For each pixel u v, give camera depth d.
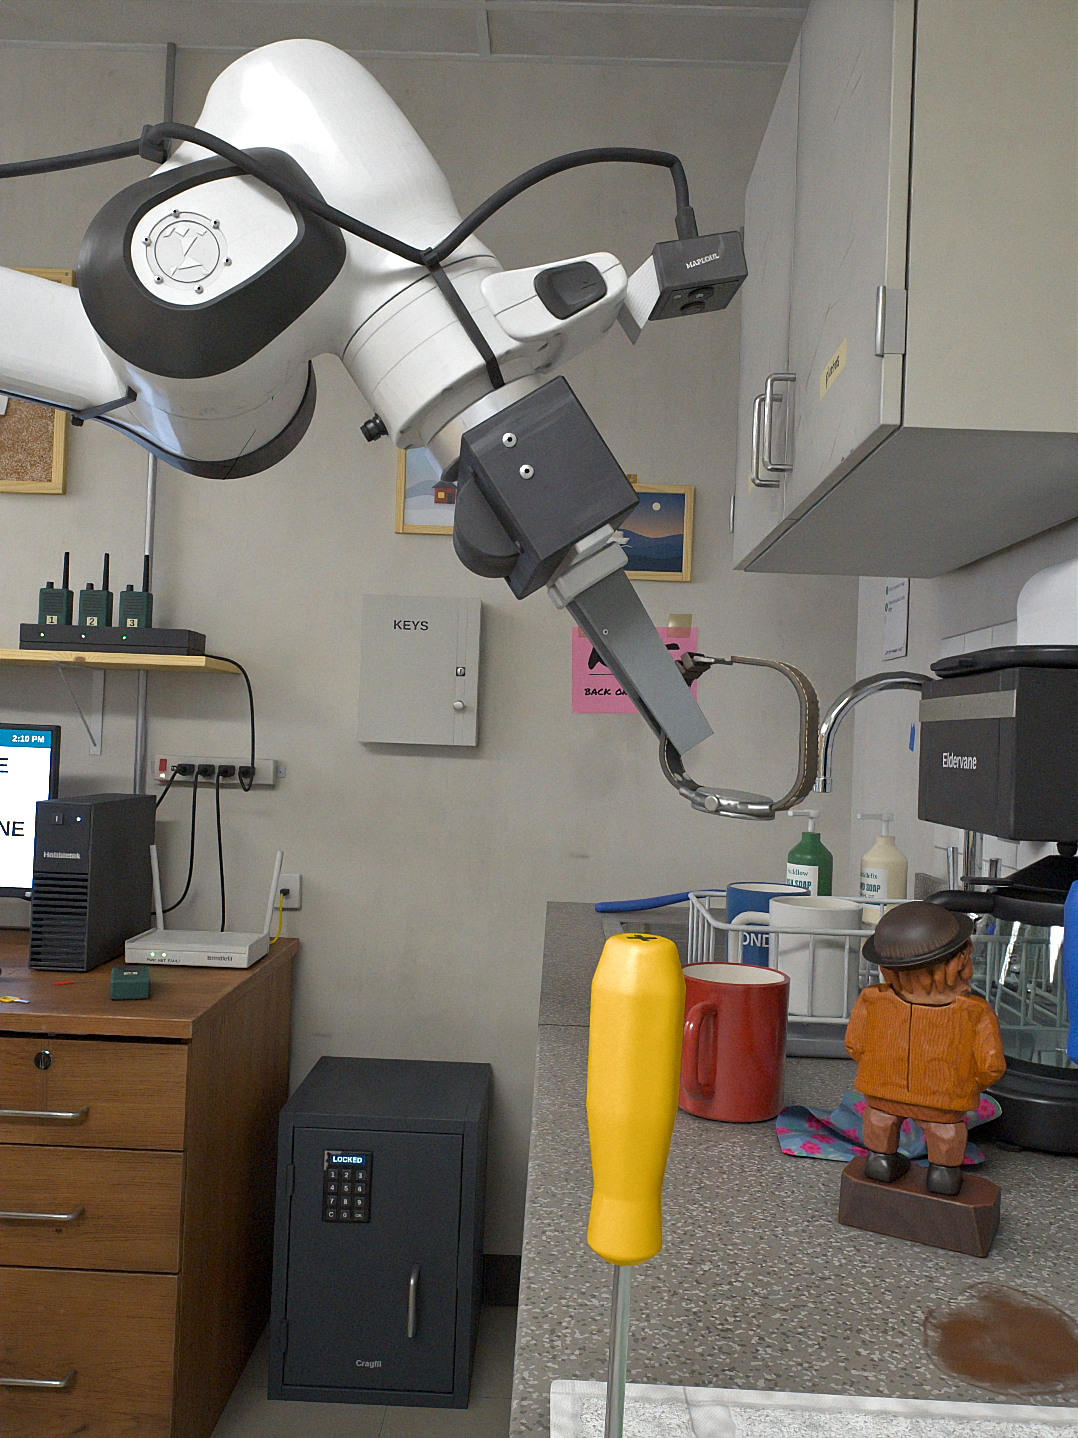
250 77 0.507
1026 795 0.748
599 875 2.400
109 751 2.421
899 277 1.002
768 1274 0.568
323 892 2.408
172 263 0.477
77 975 1.952
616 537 2.403
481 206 0.504
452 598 2.347
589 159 0.523
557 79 2.433
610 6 2.237
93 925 1.991
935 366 0.998
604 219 2.425
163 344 0.483
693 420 2.414
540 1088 0.857
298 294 0.494
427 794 2.408
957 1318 0.530
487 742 2.409
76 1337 1.703
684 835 2.398
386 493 2.422
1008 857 1.538
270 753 2.415
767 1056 0.796
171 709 2.420
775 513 1.486
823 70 1.294
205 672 2.408
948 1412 0.448
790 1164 0.720
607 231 2.425
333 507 2.423
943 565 1.716
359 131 0.507
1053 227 0.998
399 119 0.523
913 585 2.027
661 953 0.370
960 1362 0.492
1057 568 1.188
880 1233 0.622
